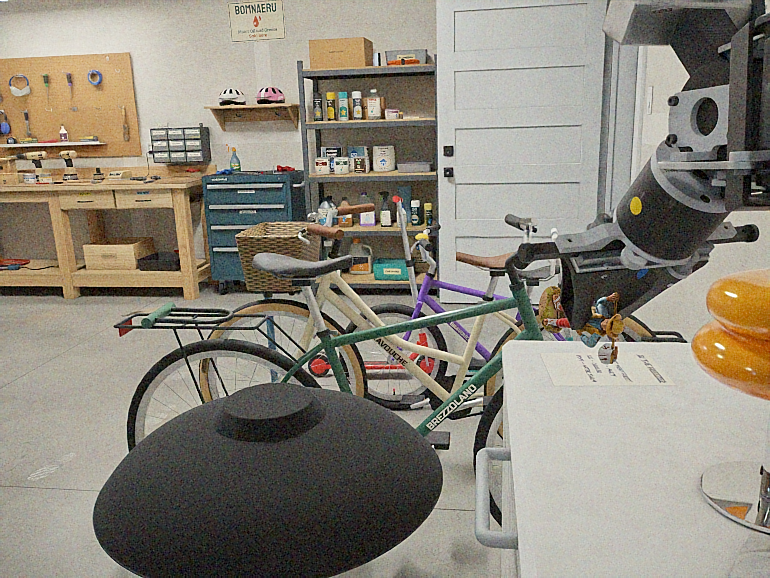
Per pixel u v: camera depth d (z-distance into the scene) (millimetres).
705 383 1098
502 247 4559
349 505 782
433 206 5195
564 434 940
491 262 2260
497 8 4169
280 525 747
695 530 716
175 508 774
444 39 4270
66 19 5227
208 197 4948
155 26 5143
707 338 725
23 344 4139
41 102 5405
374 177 4739
